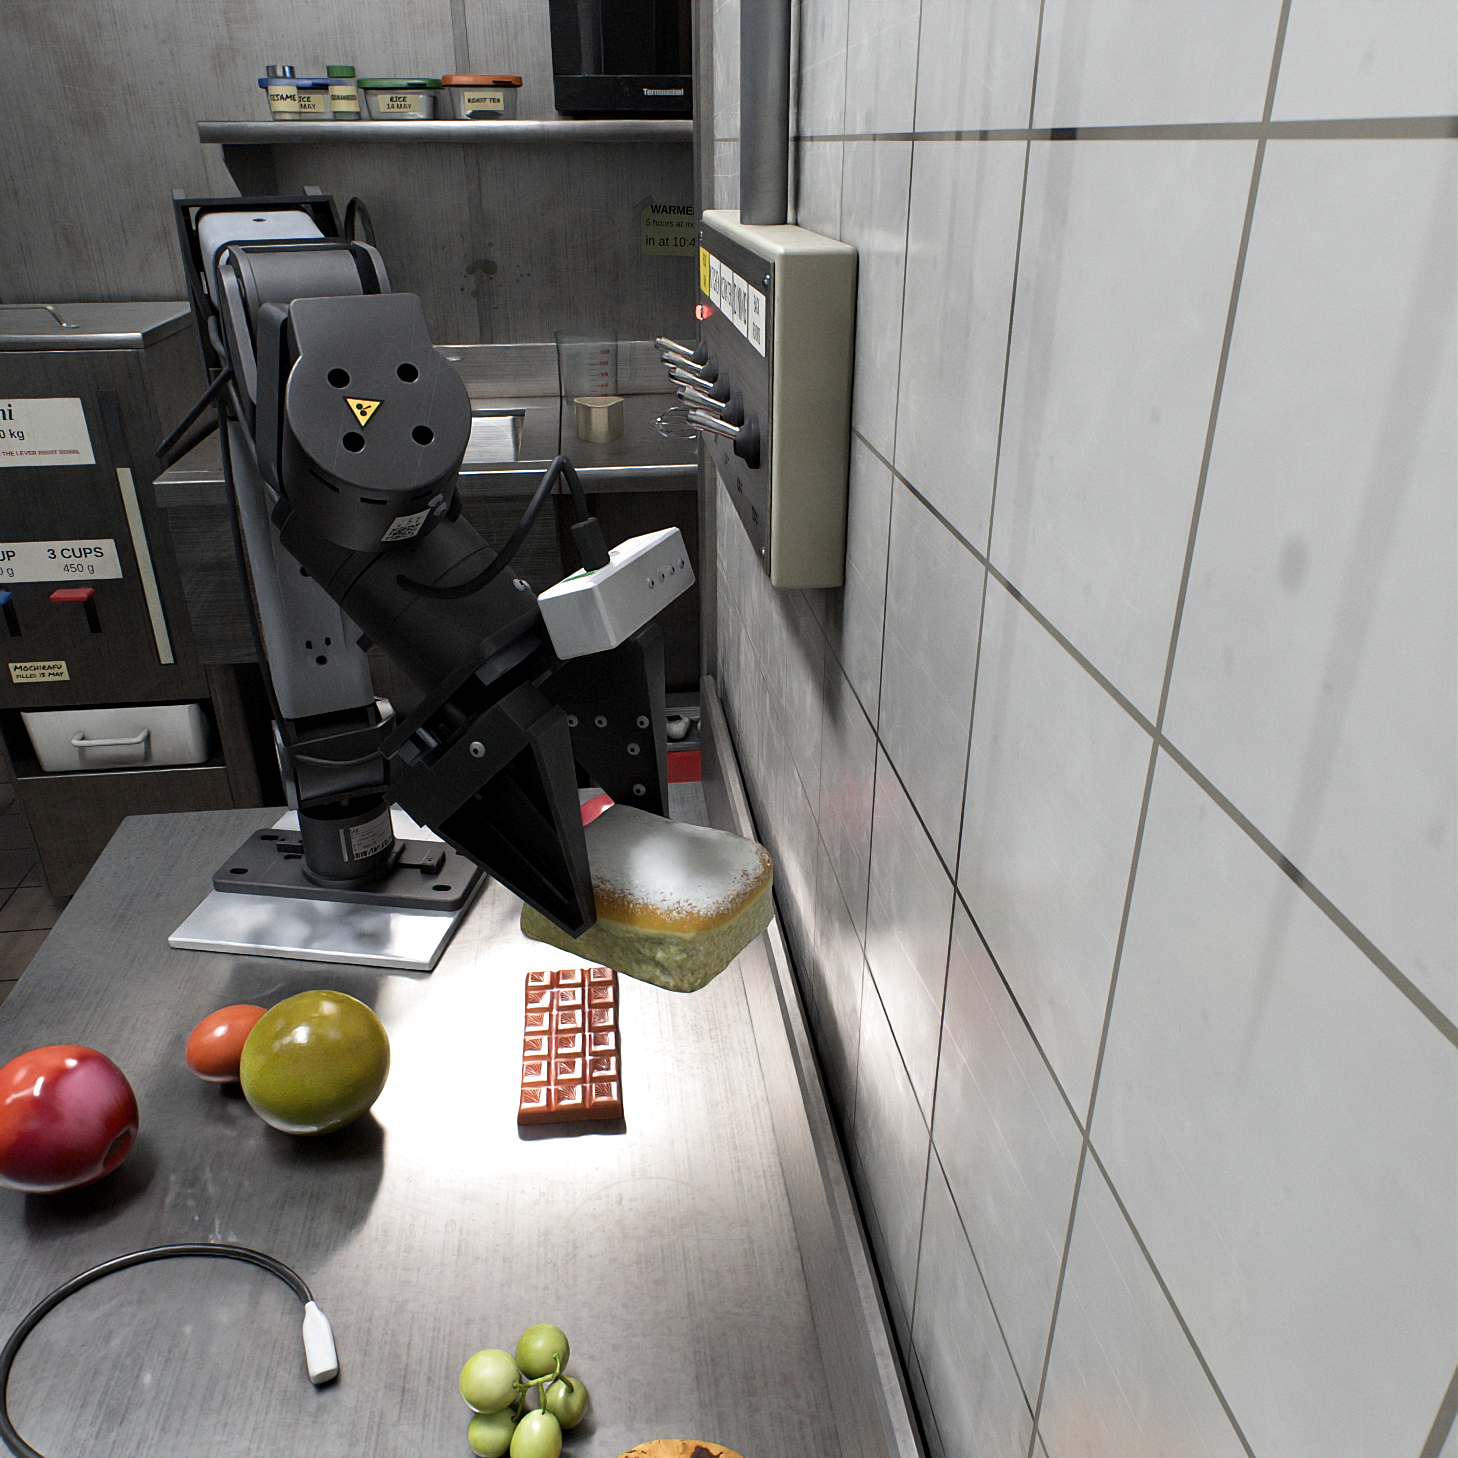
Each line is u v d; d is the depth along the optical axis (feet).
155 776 6.936
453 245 7.278
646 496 8.107
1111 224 0.743
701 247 2.147
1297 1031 0.588
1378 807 0.517
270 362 1.371
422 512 1.369
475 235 7.263
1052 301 0.842
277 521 1.545
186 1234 1.985
